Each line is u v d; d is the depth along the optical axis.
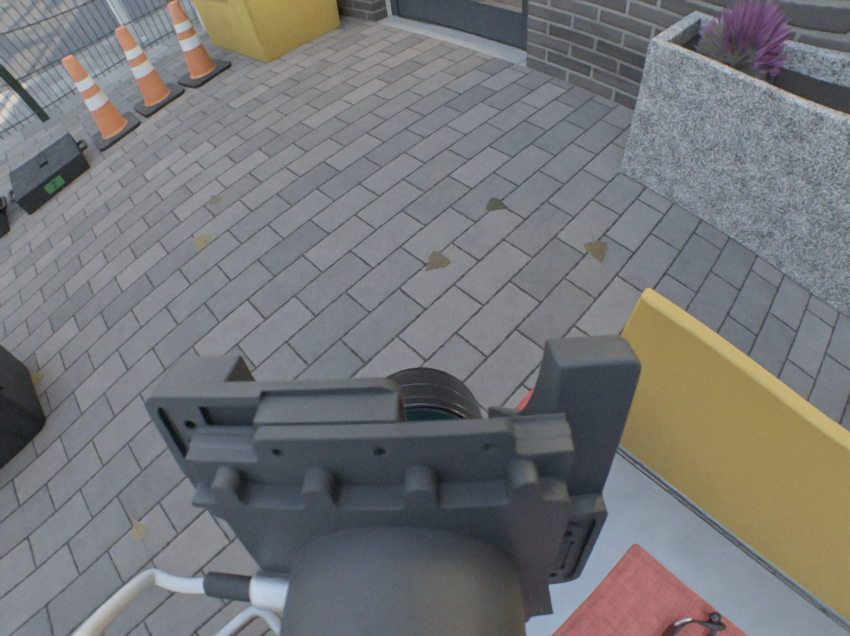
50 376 1.175
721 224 1.178
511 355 1.063
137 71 1.872
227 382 0.093
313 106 1.771
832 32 0.898
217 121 1.830
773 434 0.242
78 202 1.680
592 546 0.126
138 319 1.253
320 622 0.071
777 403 0.225
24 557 0.870
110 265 1.408
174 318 1.237
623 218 1.259
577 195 1.326
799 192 0.909
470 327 1.116
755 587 0.330
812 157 0.830
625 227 1.240
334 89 1.831
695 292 1.098
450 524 0.085
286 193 1.472
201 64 2.069
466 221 1.309
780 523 0.288
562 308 1.117
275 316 1.198
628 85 1.486
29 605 0.810
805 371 0.931
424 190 1.400
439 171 1.443
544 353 0.103
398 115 1.653
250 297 1.244
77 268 1.432
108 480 0.975
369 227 1.337
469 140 1.520
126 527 0.906
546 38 1.596
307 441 0.079
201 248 1.379
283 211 1.424
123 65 2.607
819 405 0.878
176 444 0.099
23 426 1.004
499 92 1.681
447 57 1.892
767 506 0.290
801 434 0.221
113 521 0.914
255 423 0.085
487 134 1.530
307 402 0.089
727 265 1.132
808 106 0.774
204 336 1.189
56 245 1.536
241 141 1.698
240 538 0.091
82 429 1.063
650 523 0.384
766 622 0.313
